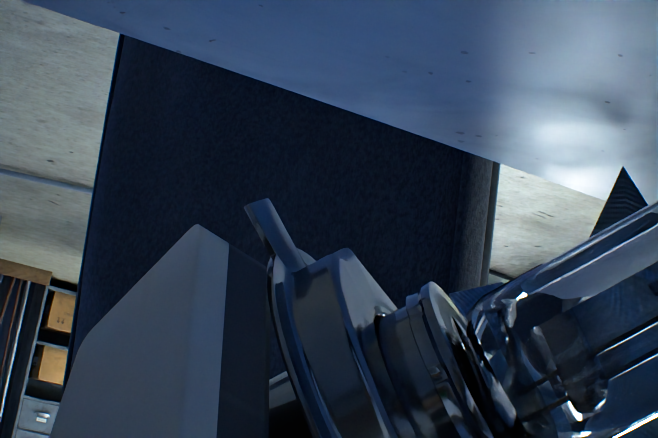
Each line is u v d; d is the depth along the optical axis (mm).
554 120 359
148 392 86
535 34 297
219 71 922
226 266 96
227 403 83
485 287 307
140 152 983
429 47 320
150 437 81
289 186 847
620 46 293
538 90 336
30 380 7643
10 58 2980
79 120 3466
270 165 868
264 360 90
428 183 758
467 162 749
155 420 82
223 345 88
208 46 353
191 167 931
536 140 382
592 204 3295
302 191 834
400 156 777
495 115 365
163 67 985
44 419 7274
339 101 382
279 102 868
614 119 347
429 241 749
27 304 7492
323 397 92
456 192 750
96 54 2821
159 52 997
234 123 902
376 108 382
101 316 974
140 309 99
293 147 852
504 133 381
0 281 7062
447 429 96
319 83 368
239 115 898
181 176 939
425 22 304
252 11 319
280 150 862
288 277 104
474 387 99
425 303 102
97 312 980
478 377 103
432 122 385
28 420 7227
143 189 972
